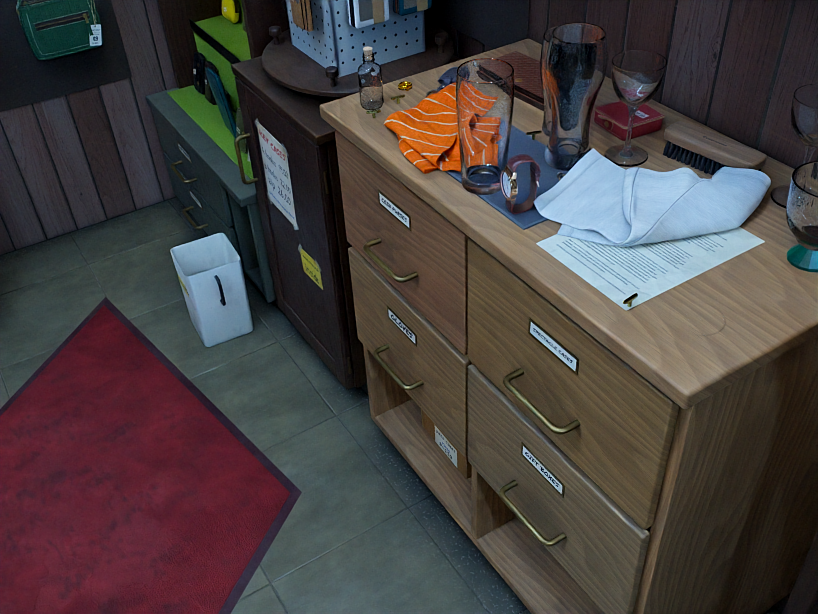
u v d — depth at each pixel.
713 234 1.109
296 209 1.895
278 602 1.707
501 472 1.406
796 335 0.960
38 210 2.673
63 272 2.604
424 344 1.483
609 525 1.164
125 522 1.869
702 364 0.927
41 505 1.917
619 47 1.438
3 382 2.243
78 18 2.329
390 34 1.709
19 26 2.364
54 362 2.282
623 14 1.402
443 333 1.396
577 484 1.198
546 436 1.243
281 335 2.330
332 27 1.630
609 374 1.025
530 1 1.591
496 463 1.410
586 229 1.112
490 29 1.724
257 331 2.348
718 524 1.186
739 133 1.289
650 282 1.039
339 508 1.875
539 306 1.104
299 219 1.904
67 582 1.761
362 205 1.487
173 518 1.870
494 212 1.175
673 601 1.256
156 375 2.224
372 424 2.062
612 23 1.431
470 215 1.172
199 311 2.218
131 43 2.554
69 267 2.622
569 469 1.201
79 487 1.951
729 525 1.212
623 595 1.205
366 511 1.865
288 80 1.697
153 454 2.015
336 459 1.983
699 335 0.963
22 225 2.672
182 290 2.311
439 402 1.524
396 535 1.814
